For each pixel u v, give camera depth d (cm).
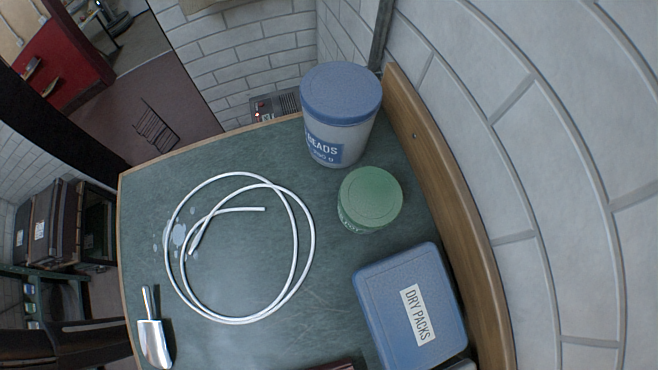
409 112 28.7
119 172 118.3
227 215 30.4
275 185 30.9
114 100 161.3
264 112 77.5
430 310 21.1
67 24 80.5
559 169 11.1
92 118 155.9
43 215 60.6
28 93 38.8
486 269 20.1
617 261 6.0
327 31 56.7
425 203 30.9
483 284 20.8
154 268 27.6
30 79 86.1
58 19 67.0
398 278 22.4
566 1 5.1
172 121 146.3
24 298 50.1
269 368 23.6
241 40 63.5
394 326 20.7
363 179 25.3
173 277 27.3
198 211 30.6
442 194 26.4
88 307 97.8
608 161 6.6
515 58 11.8
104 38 228.5
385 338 20.4
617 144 5.7
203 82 74.1
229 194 31.4
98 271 107.7
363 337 25.1
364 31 35.7
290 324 25.7
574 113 8.5
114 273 108.3
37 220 59.5
